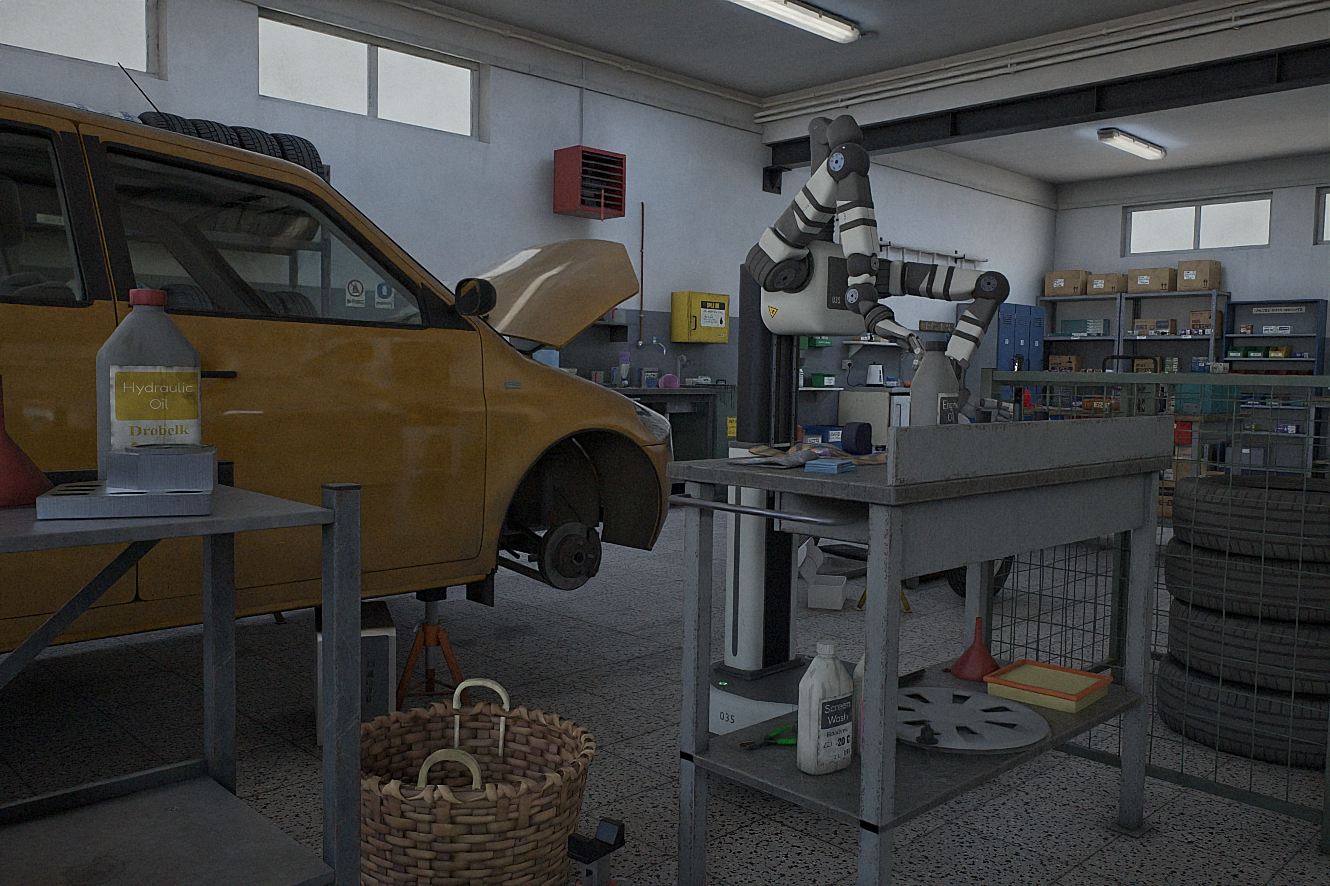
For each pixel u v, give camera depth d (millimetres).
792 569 2809
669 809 2490
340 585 1098
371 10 6561
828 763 1874
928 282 2680
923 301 11038
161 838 1177
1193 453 5913
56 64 5385
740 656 2728
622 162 7614
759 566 2711
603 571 5411
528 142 7441
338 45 6590
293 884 1082
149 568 2514
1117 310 12468
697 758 1960
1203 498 2963
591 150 7376
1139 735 2390
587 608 4567
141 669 3542
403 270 3022
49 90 5370
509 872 1823
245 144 5465
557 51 7570
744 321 2700
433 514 3047
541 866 1866
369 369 2886
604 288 3677
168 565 2543
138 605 2524
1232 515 2880
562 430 3317
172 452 1062
